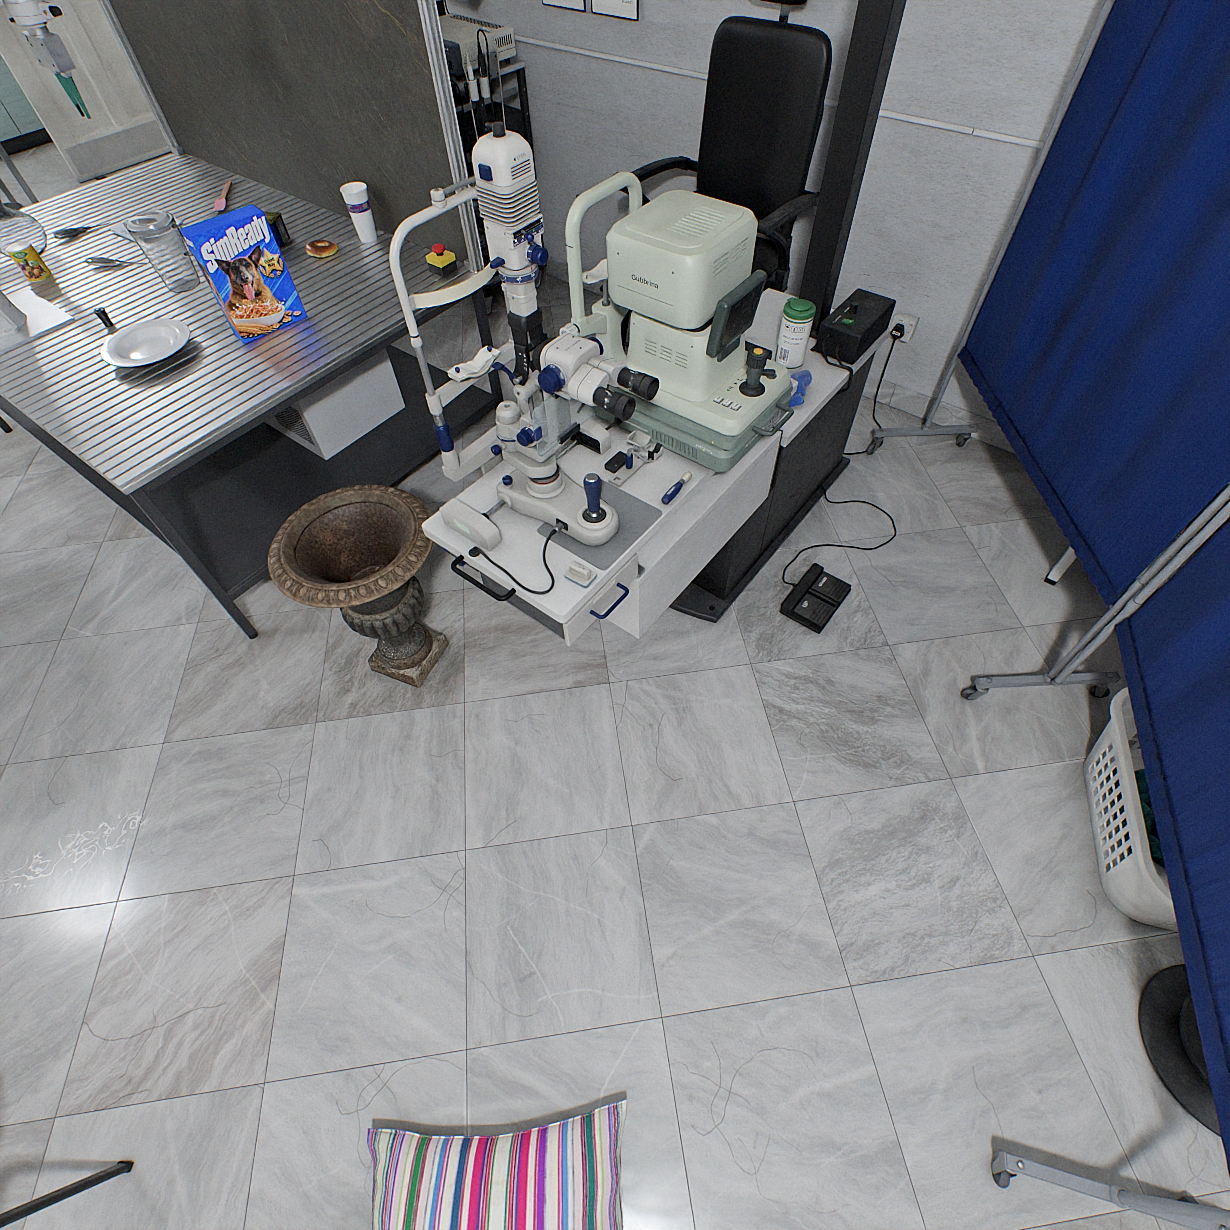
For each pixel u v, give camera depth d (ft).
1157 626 4.894
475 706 6.752
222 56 7.738
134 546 8.228
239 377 6.297
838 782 6.163
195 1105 4.857
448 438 4.476
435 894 5.681
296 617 7.495
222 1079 4.946
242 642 7.312
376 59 6.363
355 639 7.290
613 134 9.405
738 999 5.153
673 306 4.252
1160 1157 4.526
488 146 2.938
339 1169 4.618
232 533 7.271
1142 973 5.176
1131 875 5.091
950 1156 4.562
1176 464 4.786
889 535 7.964
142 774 6.418
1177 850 4.238
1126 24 5.074
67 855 5.974
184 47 8.066
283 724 6.694
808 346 6.931
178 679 7.051
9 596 7.805
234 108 8.249
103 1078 4.972
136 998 5.280
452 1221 4.061
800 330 6.306
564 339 3.613
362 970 5.351
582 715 6.655
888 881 5.634
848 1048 4.945
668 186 9.397
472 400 8.561
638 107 8.924
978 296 7.843
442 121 6.237
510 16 9.218
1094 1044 4.914
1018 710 6.543
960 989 5.148
